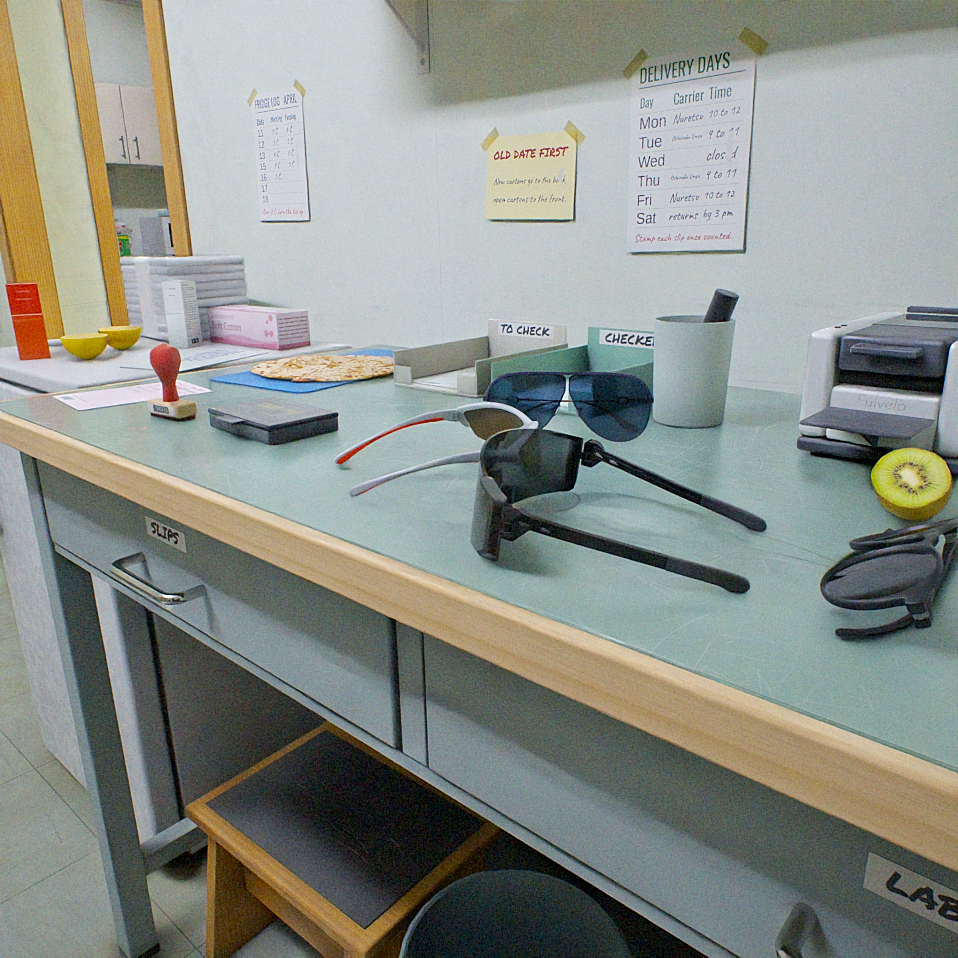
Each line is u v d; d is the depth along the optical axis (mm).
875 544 402
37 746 1571
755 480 563
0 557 2509
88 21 5101
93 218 2646
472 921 902
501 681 434
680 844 376
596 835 413
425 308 1218
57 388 1023
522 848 1291
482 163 1078
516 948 923
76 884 1233
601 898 1192
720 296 679
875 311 792
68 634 931
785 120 806
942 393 548
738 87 828
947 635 346
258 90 1364
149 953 1102
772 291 856
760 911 354
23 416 805
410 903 898
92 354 1168
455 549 449
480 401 841
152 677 1135
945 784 255
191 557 659
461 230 1131
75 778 1476
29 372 1083
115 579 797
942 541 449
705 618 365
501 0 997
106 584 1070
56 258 2584
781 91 802
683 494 490
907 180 747
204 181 1542
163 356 760
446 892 872
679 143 885
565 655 353
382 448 663
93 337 1154
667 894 389
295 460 632
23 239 2314
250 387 940
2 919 1172
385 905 893
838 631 342
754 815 344
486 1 1012
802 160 804
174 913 1178
